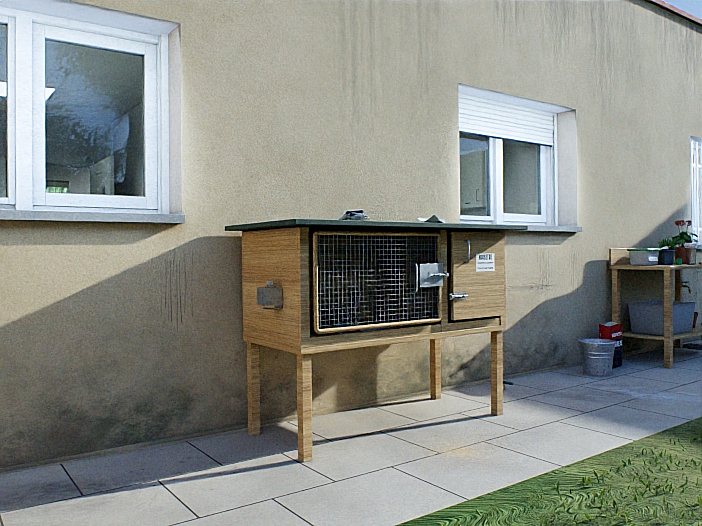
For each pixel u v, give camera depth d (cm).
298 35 353.2
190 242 315.5
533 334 476.6
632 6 563.3
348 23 373.9
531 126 509.0
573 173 513.0
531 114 506.8
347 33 373.5
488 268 346.3
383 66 389.8
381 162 388.7
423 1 410.1
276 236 294.4
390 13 393.3
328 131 365.3
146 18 305.0
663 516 216.1
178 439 311.4
